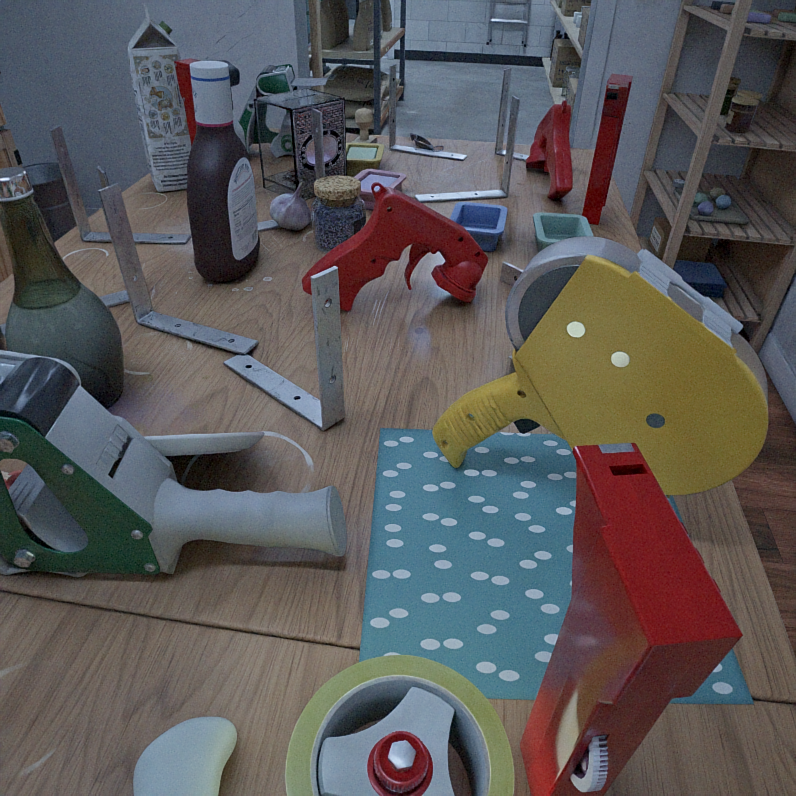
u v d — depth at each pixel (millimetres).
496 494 489
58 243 841
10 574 421
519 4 6285
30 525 385
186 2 2389
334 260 660
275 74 1033
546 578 428
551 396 417
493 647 387
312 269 680
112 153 2830
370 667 305
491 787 266
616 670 200
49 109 2736
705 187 2353
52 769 324
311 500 404
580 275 359
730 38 1659
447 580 426
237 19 2406
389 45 4268
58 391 356
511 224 911
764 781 324
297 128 899
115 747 334
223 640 387
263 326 678
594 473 230
